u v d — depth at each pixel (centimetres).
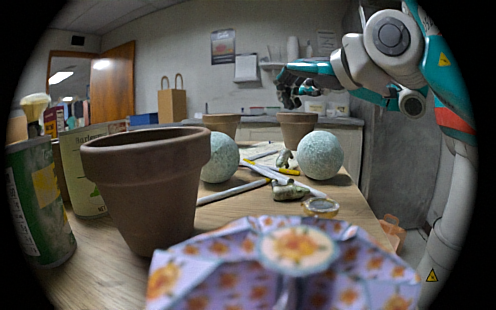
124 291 11.7
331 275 5.6
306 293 6.2
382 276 6.3
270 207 25.7
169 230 15.3
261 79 214.7
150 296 5.8
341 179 33.8
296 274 5.4
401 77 12.5
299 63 20.5
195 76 230.5
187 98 239.2
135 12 208.0
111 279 12.6
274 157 50.5
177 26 219.5
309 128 53.8
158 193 13.6
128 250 16.8
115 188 12.5
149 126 205.2
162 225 14.7
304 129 53.5
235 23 204.4
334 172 31.8
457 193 16.0
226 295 6.2
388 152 131.1
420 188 128.2
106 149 11.1
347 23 156.4
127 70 238.0
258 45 205.8
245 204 26.8
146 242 14.9
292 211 24.4
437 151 117.1
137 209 13.5
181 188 14.9
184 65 230.2
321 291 5.8
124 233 14.9
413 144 123.4
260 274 6.5
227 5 199.9
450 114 15.6
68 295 9.3
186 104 241.2
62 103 541.8
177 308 5.2
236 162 32.7
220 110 233.4
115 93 249.8
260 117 167.2
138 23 229.5
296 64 20.7
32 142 10.5
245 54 209.4
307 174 33.6
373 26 12.1
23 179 9.7
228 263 6.6
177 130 21.3
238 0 195.5
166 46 229.3
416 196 130.6
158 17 221.4
